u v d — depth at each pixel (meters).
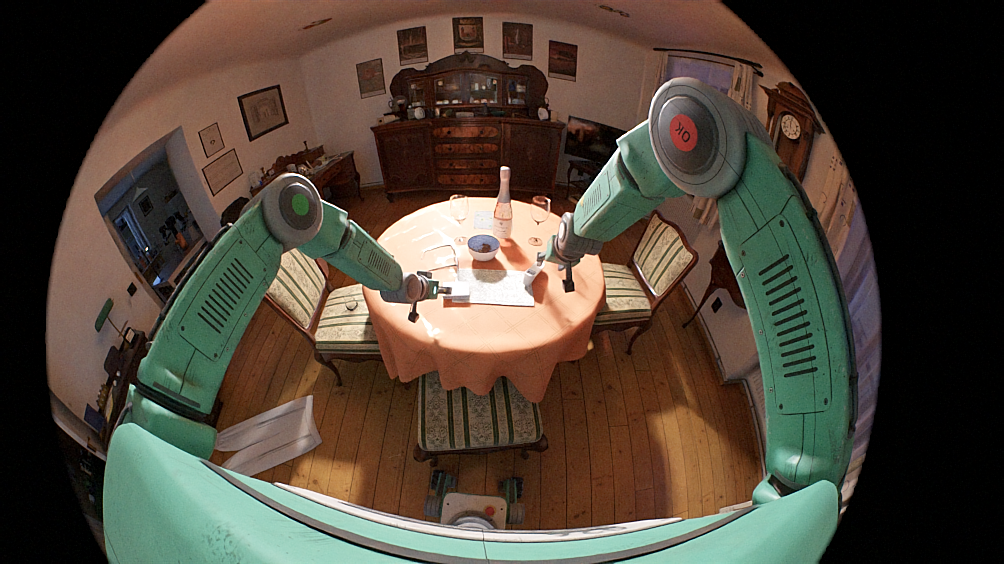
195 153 0.928
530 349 0.762
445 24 1.418
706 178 0.101
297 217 0.254
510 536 0.123
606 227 0.317
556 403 1.439
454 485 1.136
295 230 0.256
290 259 1.018
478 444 0.930
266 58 1.007
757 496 0.071
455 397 0.998
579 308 0.847
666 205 2.197
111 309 0.483
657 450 1.192
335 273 2.217
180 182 1.044
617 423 1.330
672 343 1.625
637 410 1.360
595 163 2.549
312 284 1.183
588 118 2.252
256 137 1.560
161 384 0.103
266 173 1.800
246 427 1.334
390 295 0.563
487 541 0.113
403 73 1.964
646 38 0.847
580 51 1.502
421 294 0.639
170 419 0.101
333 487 1.179
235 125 1.226
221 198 1.443
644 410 1.354
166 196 2.194
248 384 1.555
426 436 0.928
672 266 1.039
